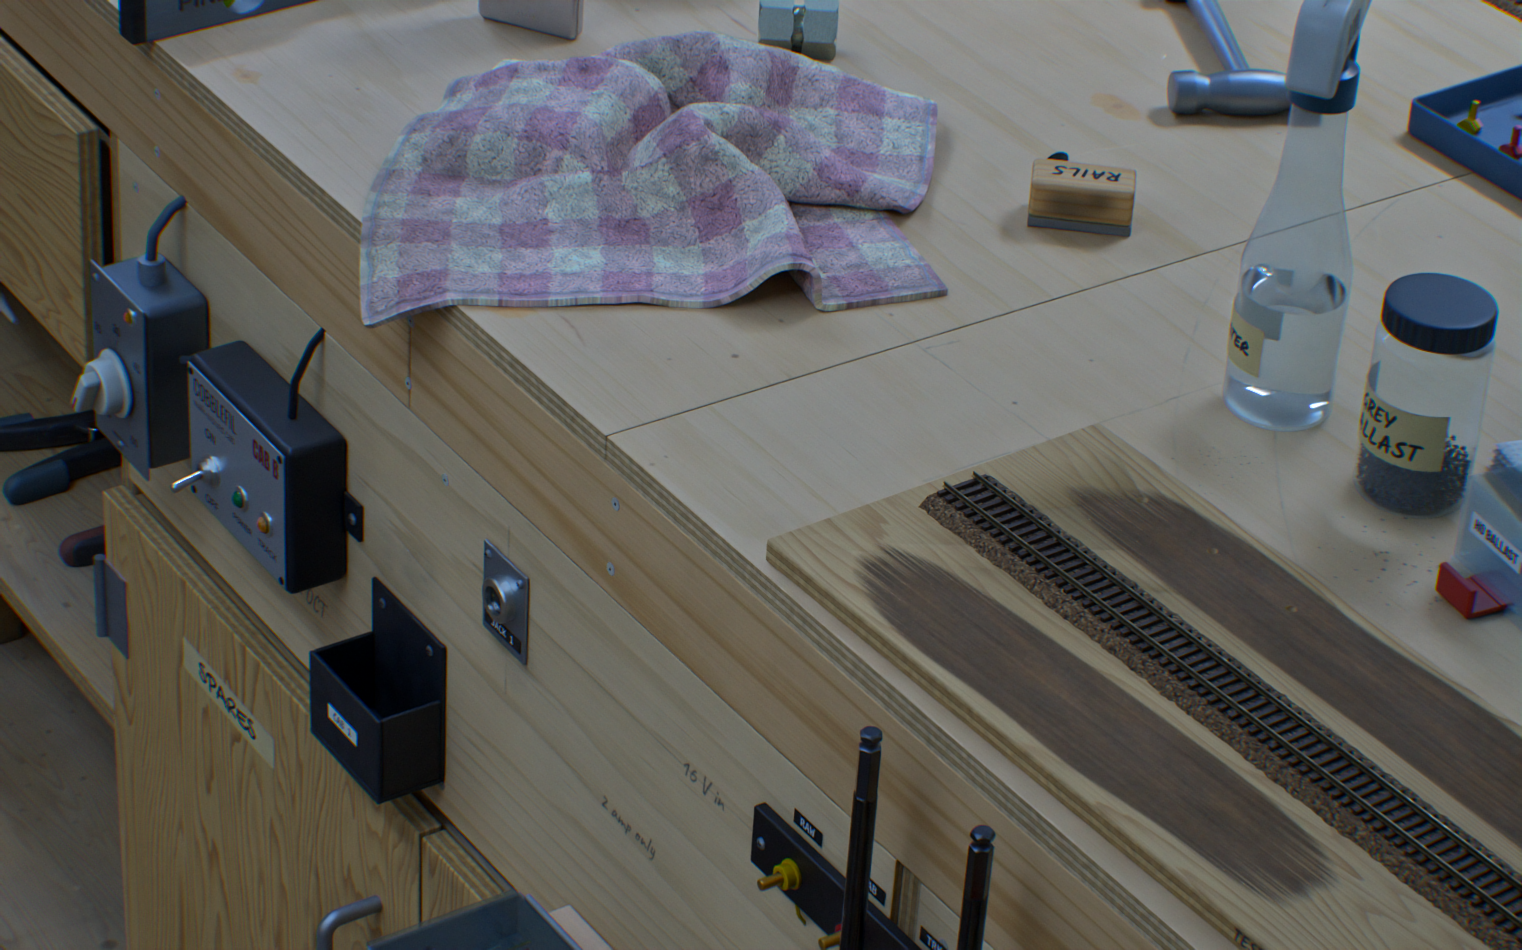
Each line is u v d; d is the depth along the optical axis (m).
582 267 1.932
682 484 1.774
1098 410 1.852
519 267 1.931
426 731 2.045
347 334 2.023
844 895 1.657
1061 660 1.649
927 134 2.063
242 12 2.166
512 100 2.025
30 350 2.903
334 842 2.190
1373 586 1.734
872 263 1.954
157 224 2.159
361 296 1.925
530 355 1.866
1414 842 1.538
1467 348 1.735
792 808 1.752
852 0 2.233
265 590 2.216
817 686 1.702
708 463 1.791
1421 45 2.231
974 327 1.913
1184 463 1.815
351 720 2.050
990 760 1.605
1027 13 2.232
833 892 1.726
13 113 2.316
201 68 2.113
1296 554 1.753
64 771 3.075
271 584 2.206
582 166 1.995
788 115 2.072
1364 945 1.493
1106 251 1.989
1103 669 1.645
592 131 1.999
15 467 2.762
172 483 2.124
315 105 2.081
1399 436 1.761
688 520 1.761
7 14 2.326
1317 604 1.697
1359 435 1.788
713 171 1.949
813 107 2.074
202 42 2.141
